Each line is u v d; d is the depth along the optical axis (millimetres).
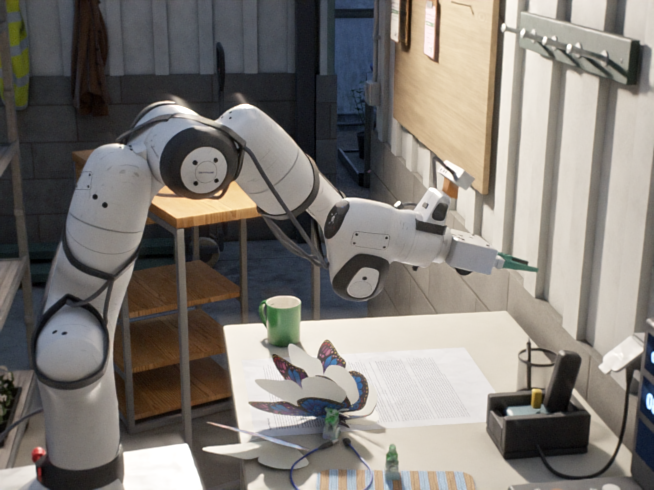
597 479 1683
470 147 2751
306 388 1904
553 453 1819
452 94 2906
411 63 3382
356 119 9272
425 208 1664
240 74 5760
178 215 3055
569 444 1819
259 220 6040
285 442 1825
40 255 5587
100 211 1420
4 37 3496
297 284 5345
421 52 3242
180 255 3069
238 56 5749
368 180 7251
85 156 3806
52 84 5620
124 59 5659
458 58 2831
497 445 1838
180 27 5652
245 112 1497
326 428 1873
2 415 3357
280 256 5787
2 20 3478
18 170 3641
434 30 3012
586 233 2056
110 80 5661
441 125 3038
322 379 1869
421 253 1649
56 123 5688
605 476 1759
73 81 5542
